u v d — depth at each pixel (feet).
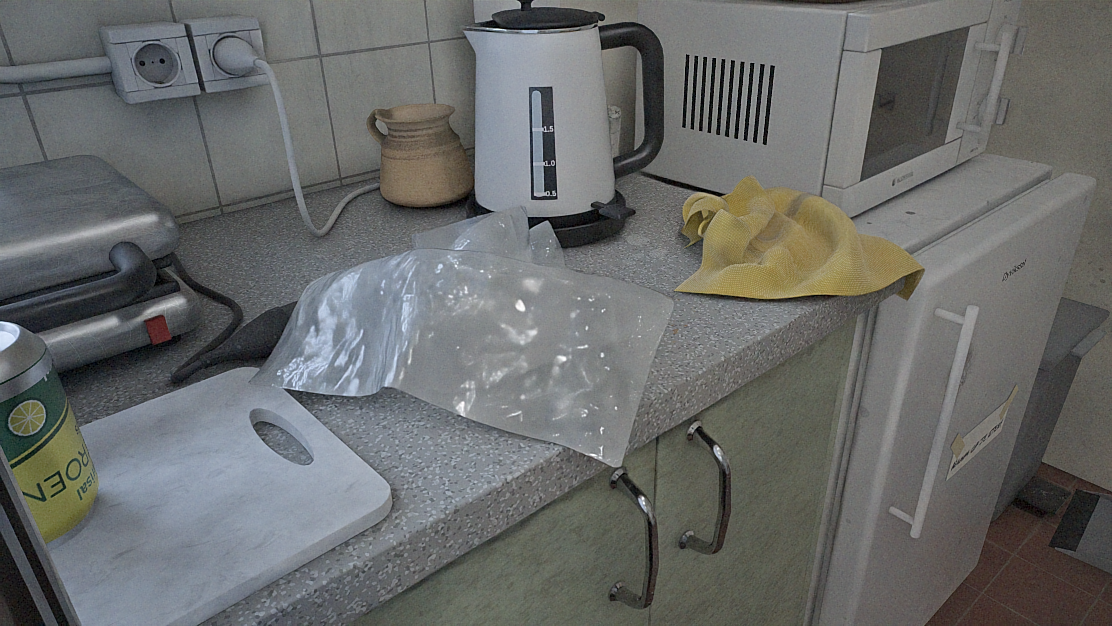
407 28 3.199
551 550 1.920
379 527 1.407
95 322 1.856
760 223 2.384
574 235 2.555
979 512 4.493
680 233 2.676
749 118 3.253
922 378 3.047
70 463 1.307
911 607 4.187
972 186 3.636
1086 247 5.378
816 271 2.307
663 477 2.162
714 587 2.636
